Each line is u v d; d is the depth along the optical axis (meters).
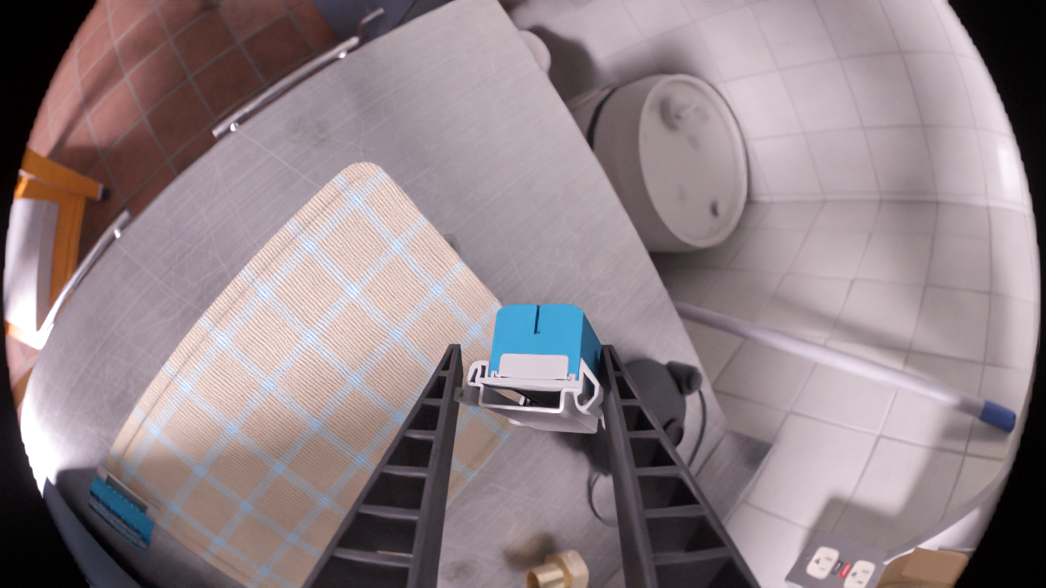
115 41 0.681
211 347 0.278
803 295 0.743
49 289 0.551
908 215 0.692
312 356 0.318
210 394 0.279
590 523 0.480
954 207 0.602
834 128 0.773
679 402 0.454
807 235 0.865
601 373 0.164
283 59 0.985
